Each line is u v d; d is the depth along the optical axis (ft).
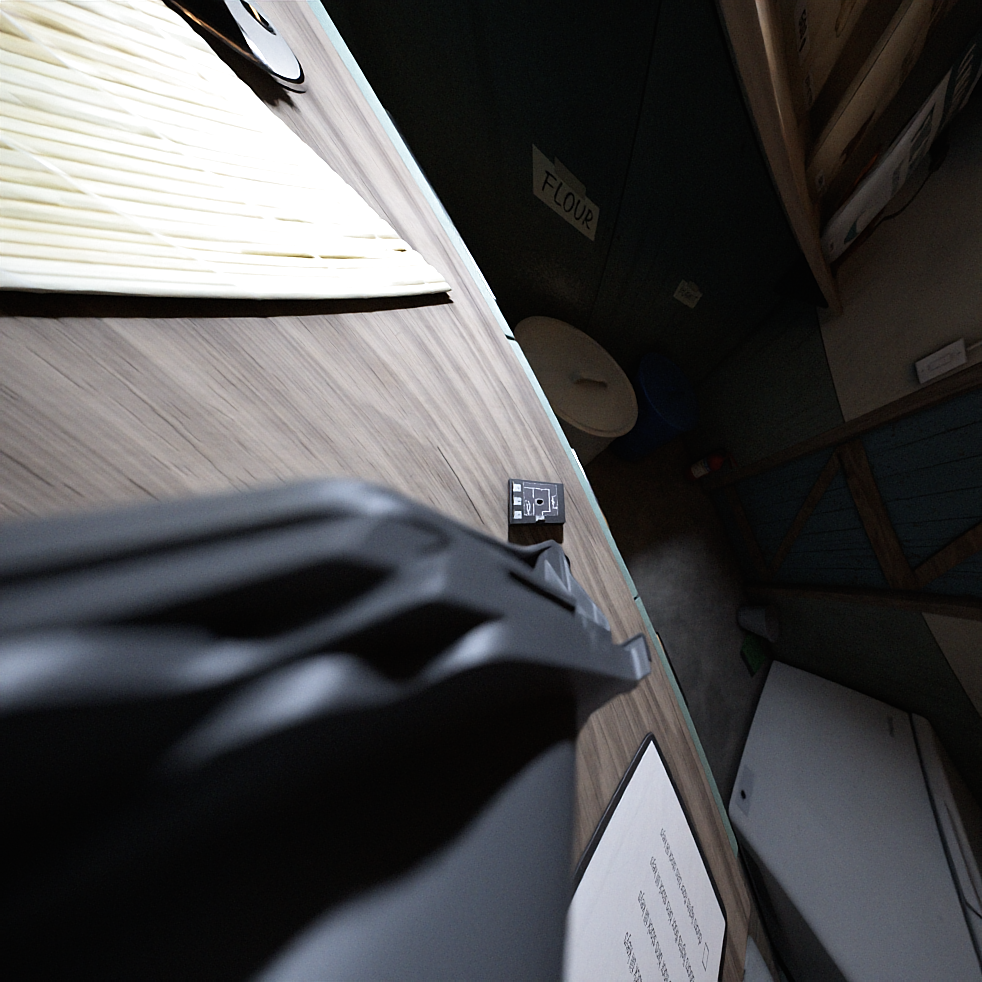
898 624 4.270
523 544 0.797
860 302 3.291
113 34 0.656
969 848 3.547
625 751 0.893
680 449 5.851
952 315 2.949
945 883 3.416
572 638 0.169
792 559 5.338
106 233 0.577
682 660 4.439
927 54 2.353
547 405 1.045
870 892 3.460
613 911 0.808
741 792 4.372
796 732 4.803
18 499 0.500
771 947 4.574
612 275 2.328
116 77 0.644
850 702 4.955
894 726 4.503
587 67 1.560
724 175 2.128
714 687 4.858
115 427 0.537
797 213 1.676
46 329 0.543
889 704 4.944
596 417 2.406
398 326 0.753
